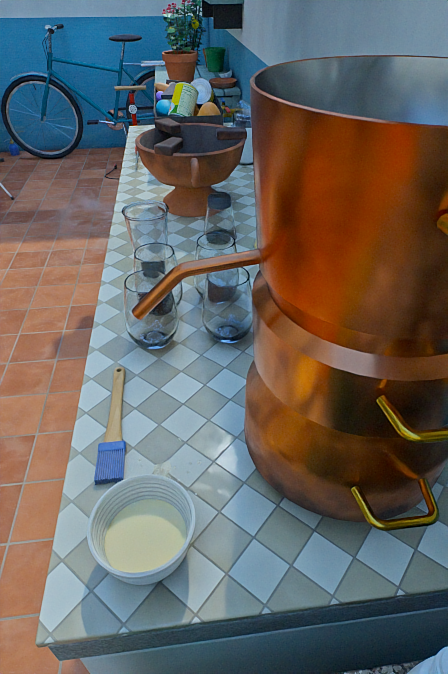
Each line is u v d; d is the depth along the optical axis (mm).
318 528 511
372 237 282
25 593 1181
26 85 3788
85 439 609
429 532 507
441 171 243
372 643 555
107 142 4152
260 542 498
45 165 3799
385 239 279
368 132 244
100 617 441
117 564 454
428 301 303
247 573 473
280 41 1479
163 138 1206
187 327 800
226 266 395
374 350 354
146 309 414
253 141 342
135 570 450
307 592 458
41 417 1648
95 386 687
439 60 414
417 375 351
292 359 389
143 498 509
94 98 3911
